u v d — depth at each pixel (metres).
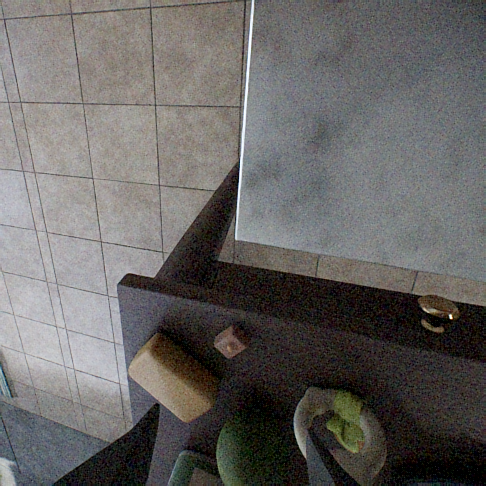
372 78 0.176
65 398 1.921
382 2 0.163
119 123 1.148
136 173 1.199
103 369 1.697
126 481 0.116
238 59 0.946
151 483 0.460
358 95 0.181
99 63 1.090
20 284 1.666
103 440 1.957
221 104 1.008
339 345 0.279
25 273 1.620
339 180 0.201
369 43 0.171
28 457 2.378
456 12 0.156
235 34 0.924
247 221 0.231
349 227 0.209
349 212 0.206
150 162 1.164
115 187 1.253
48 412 2.045
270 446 0.289
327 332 0.278
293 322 0.286
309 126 0.195
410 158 0.184
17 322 1.798
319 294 0.372
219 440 0.310
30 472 2.461
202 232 0.491
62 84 1.165
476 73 0.161
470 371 0.249
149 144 1.139
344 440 0.279
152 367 0.320
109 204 1.292
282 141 0.203
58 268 1.527
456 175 0.180
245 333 0.307
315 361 0.293
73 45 1.097
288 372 0.308
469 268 0.195
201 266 0.405
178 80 1.025
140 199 1.235
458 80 0.164
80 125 1.203
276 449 0.290
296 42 0.182
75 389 1.851
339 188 0.202
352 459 0.238
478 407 0.258
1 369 2.027
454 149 0.176
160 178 1.173
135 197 1.240
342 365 0.285
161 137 1.114
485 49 0.157
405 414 0.282
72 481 0.105
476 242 0.188
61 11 1.068
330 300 0.363
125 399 1.730
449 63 0.163
